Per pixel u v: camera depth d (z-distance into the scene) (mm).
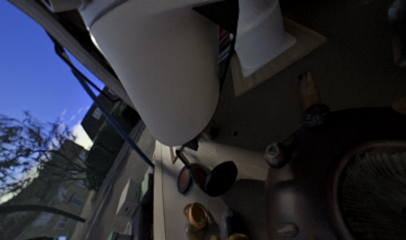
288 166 52
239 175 160
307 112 54
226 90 311
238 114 227
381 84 80
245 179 150
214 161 211
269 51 209
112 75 564
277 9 176
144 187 1641
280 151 57
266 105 185
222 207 153
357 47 108
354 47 111
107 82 559
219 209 155
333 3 166
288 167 52
